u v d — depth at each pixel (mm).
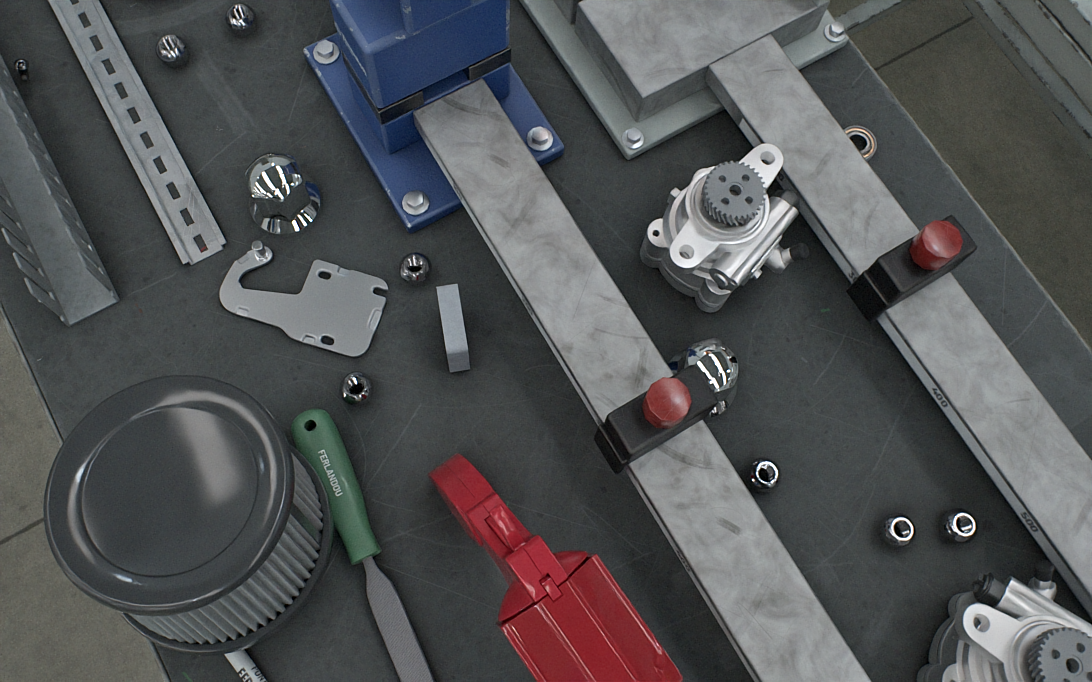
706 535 637
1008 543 705
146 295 733
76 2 811
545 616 515
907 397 736
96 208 754
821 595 687
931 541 703
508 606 535
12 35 798
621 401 663
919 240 658
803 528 701
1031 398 687
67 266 736
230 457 543
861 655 676
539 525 693
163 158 768
